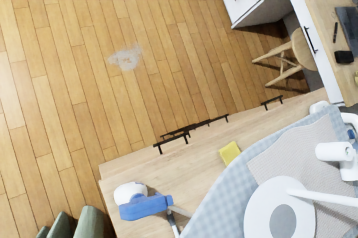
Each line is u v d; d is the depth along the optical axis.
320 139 0.588
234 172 0.461
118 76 1.367
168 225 0.576
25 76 1.155
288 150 0.533
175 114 1.471
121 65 1.388
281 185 0.483
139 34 1.480
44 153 1.121
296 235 0.471
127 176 0.561
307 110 0.883
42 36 1.229
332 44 1.190
